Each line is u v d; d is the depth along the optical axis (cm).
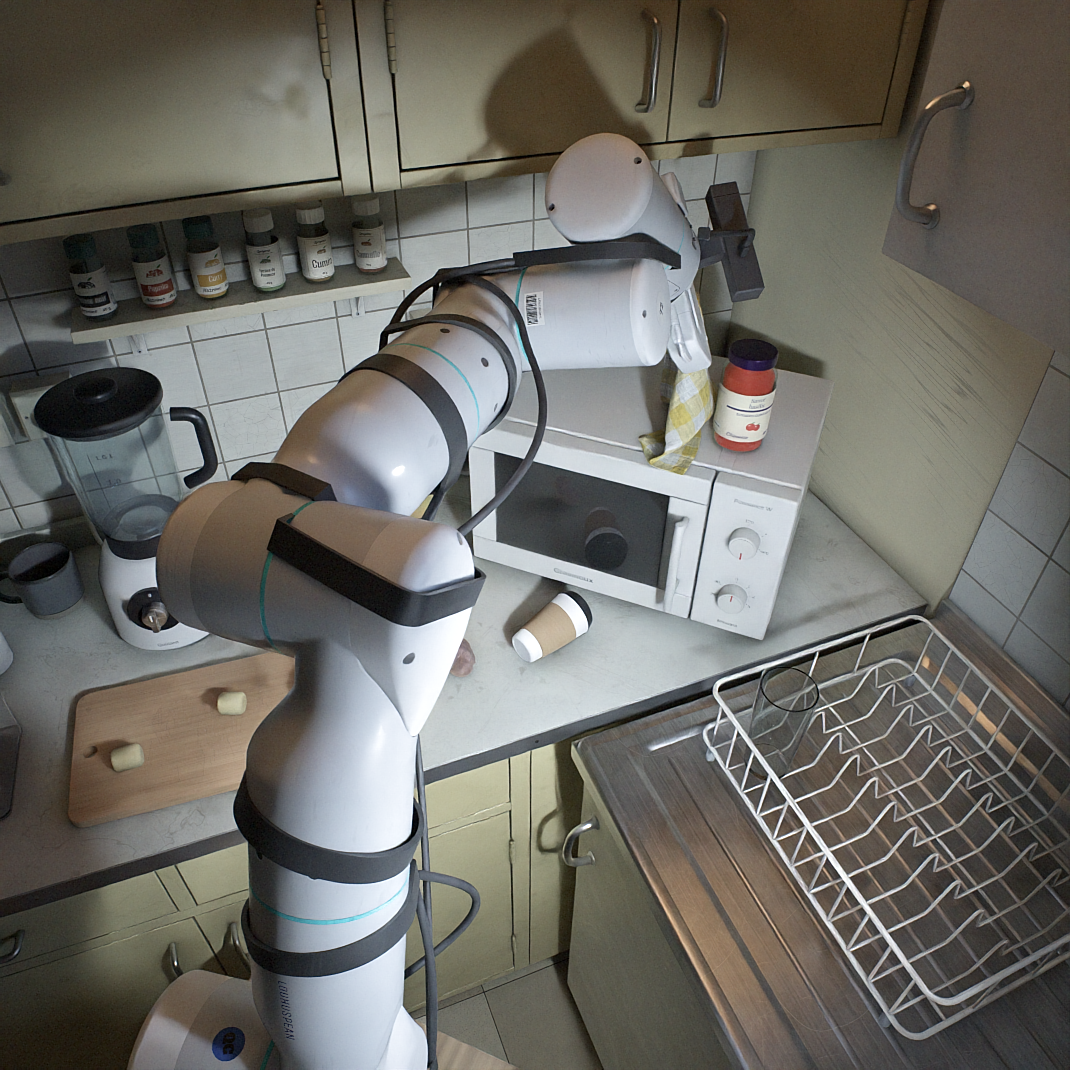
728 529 107.6
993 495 108.7
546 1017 160.4
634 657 116.2
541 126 89.9
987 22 59.4
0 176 70.9
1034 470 101.8
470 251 129.7
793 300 139.0
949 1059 77.4
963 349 108.4
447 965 146.0
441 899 130.6
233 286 117.2
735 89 95.5
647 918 100.3
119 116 74.4
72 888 91.0
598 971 129.9
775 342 146.4
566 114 90.1
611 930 117.0
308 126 81.2
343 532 47.7
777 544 105.9
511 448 114.1
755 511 104.3
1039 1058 77.2
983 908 88.8
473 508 123.8
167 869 100.9
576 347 74.6
